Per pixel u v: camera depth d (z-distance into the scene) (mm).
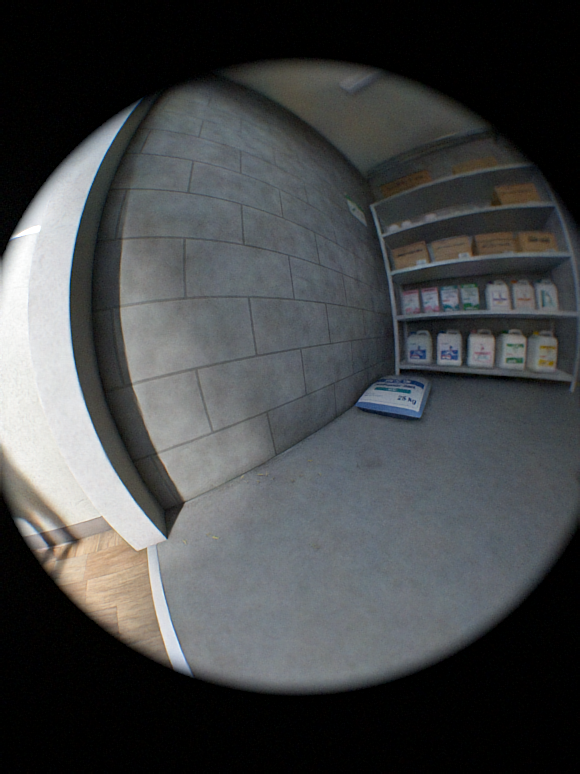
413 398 717
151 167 173
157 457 338
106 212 153
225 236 408
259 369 547
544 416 301
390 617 83
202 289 396
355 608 116
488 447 360
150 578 128
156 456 336
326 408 805
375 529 271
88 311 193
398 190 859
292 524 323
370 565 192
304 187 593
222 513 355
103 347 241
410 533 232
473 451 379
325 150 686
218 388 459
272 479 492
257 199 448
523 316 601
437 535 199
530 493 134
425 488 334
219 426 465
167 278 326
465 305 903
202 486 423
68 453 125
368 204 1162
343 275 842
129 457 281
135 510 205
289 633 84
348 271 877
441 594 84
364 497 371
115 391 268
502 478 230
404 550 200
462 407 669
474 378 1010
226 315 455
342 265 834
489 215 452
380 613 96
